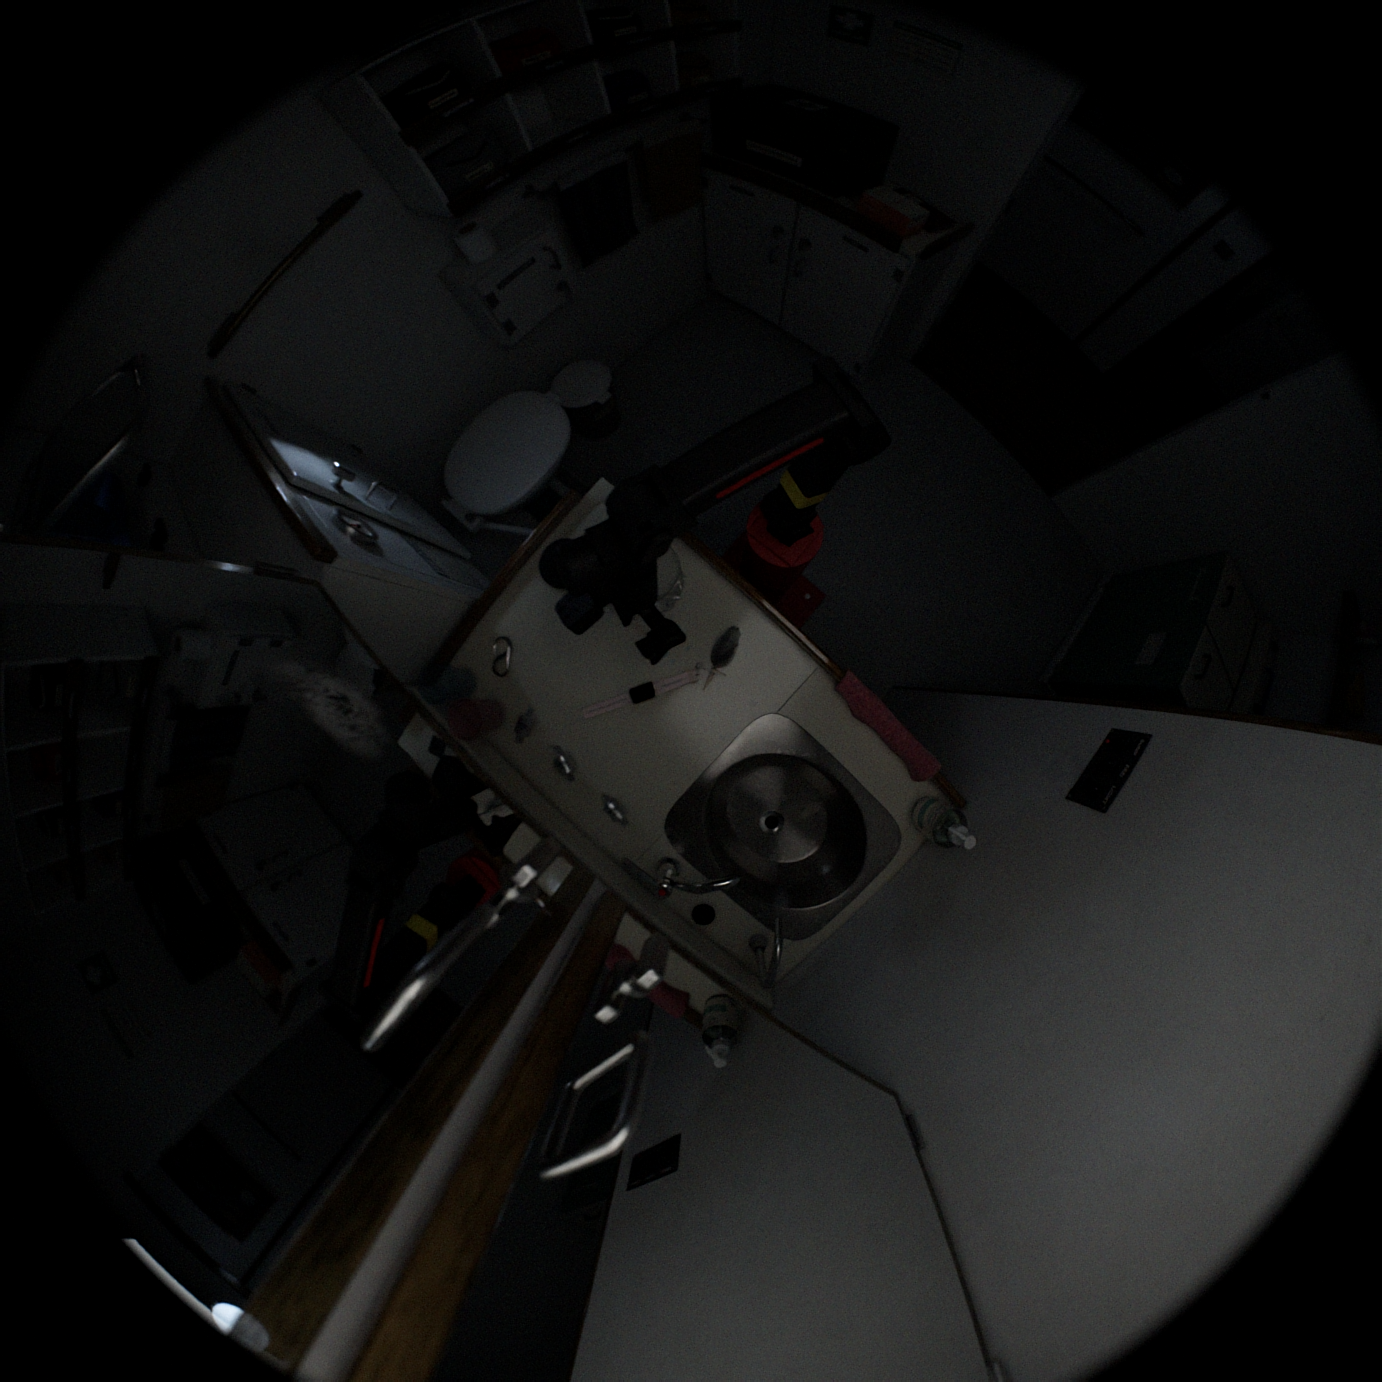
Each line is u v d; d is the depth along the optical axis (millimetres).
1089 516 1336
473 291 669
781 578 901
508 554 1534
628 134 495
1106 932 338
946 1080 376
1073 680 1342
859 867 813
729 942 837
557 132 366
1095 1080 227
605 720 804
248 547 423
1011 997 395
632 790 815
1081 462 1426
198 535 427
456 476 1139
